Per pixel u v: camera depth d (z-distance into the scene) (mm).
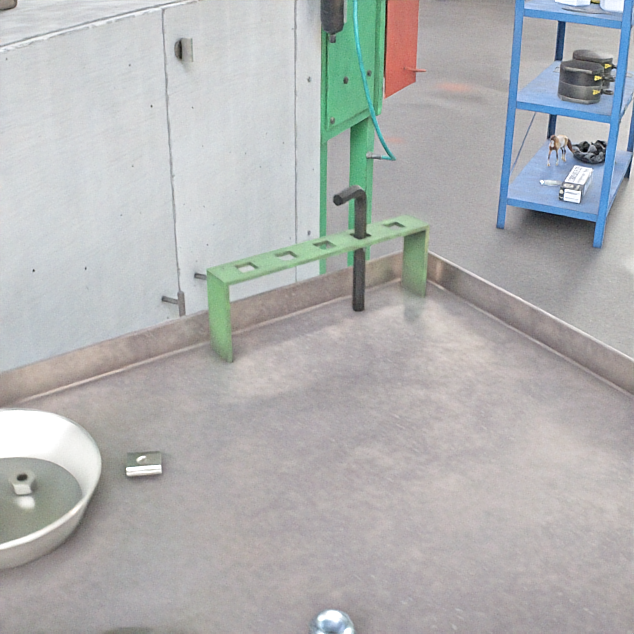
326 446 612
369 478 580
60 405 652
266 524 538
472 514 546
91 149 1168
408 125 4870
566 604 473
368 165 2216
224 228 1559
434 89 5698
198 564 504
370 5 1953
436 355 726
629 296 2958
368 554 514
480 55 6857
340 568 503
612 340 2678
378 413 649
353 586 490
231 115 1493
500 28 8196
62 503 546
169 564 503
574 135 4784
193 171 1422
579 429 630
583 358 705
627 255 3278
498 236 3423
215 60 1405
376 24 2015
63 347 1206
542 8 3089
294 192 1793
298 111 1728
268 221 1714
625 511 545
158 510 547
